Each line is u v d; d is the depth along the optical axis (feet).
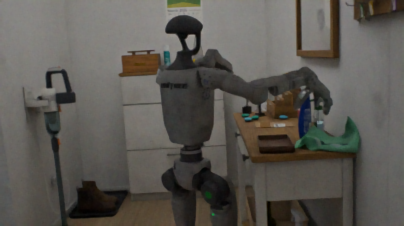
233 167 11.095
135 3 10.424
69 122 10.300
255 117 6.546
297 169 4.442
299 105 4.590
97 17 10.492
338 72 4.832
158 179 10.316
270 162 4.433
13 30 7.579
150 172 10.289
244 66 10.650
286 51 7.923
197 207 9.851
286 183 4.469
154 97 9.979
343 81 4.671
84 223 9.300
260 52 10.586
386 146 3.615
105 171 11.157
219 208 4.899
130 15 10.474
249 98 4.198
